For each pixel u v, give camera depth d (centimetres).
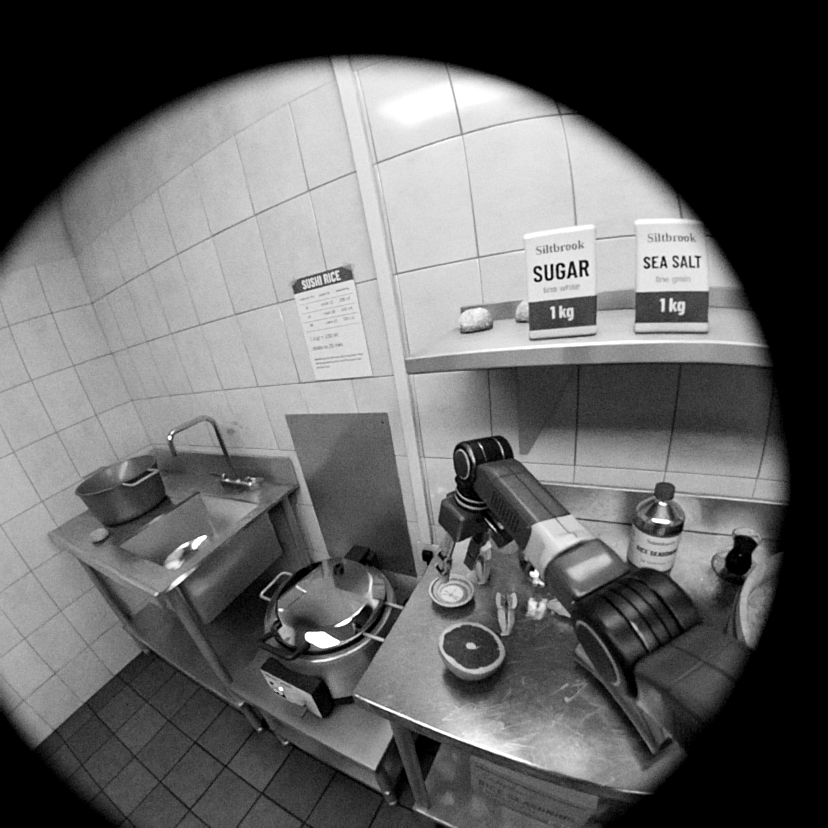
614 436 81.7
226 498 151.2
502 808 88.6
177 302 132.7
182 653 162.0
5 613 140.9
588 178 60.2
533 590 76.8
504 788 82.9
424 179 74.8
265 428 142.3
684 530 80.5
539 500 45.0
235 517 155.2
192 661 156.9
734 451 69.0
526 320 70.3
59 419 157.3
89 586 173.8
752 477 68.8
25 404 144.6
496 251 75.6
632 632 28.1
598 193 60.7
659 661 25.4
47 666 156.2
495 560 87.2
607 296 68.0
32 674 149.8
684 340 41.3
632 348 44.9
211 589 121.4
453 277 82.8
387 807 113.6
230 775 131.7
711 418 69.0
